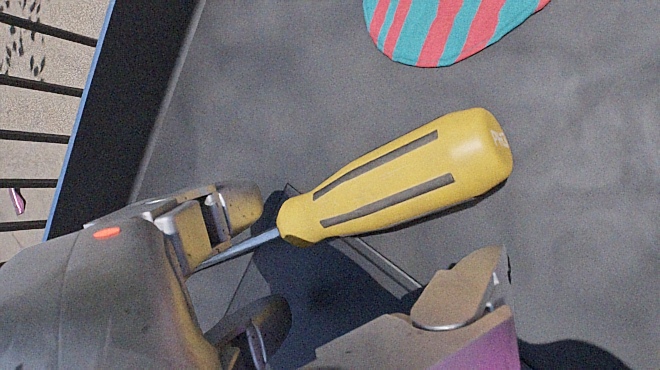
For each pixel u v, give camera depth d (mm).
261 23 227
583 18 149
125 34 227
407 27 181
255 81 230
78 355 55
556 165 155
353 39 198
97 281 68
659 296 139
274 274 223
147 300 66
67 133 1891
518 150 161
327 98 206
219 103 244
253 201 179
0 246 2295
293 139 217
